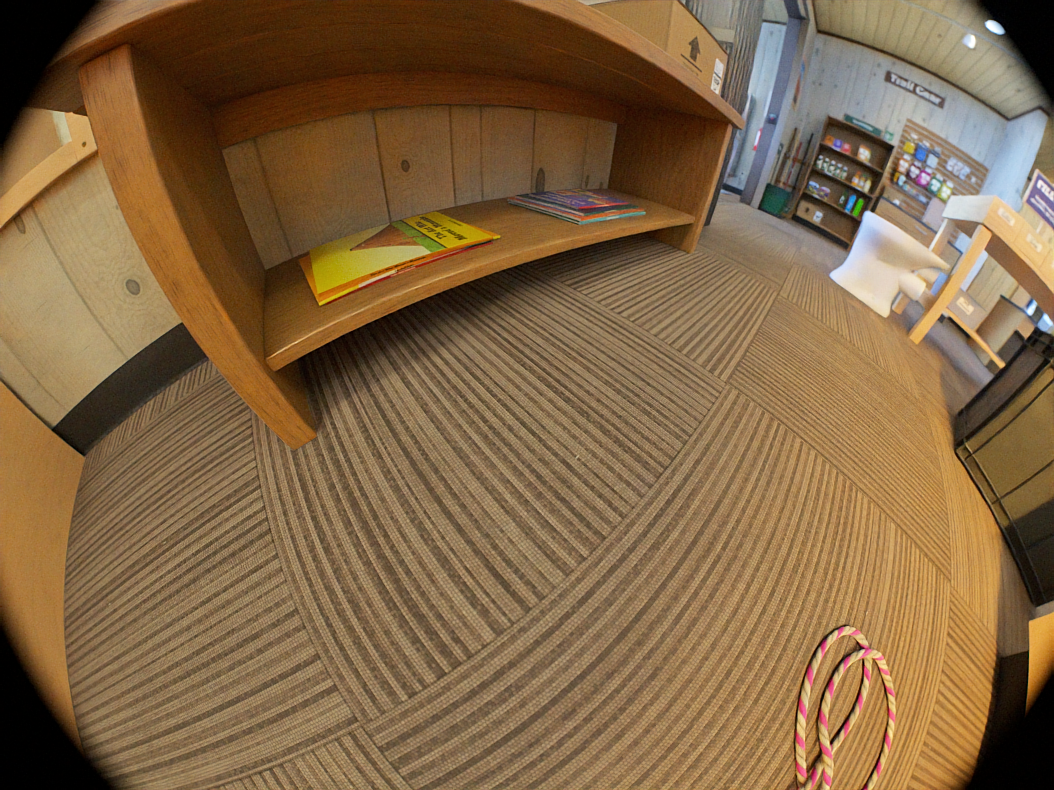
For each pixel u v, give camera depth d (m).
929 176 0.992
